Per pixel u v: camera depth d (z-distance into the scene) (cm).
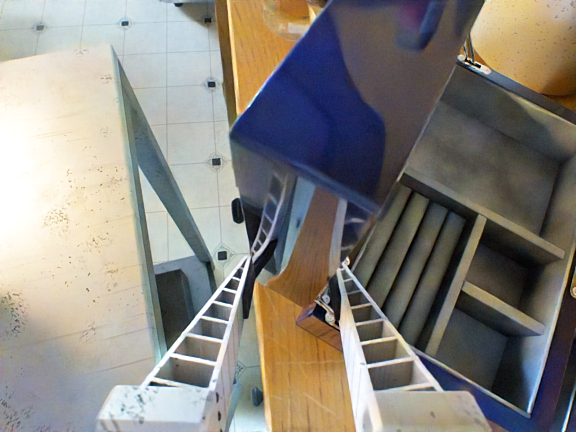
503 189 24.0
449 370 16.5
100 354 22.1
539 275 20.7
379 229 20.0
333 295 14.4
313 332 22.2
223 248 113.2
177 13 146.7
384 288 18.8
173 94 132.3
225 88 71.7
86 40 138.2
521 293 21.5
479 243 22.4
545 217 23.3
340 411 22.5
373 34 6.7
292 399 22.5
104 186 26.1
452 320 20.6
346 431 22.1
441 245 20.0
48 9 142.5
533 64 29.9
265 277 14.9
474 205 20.1
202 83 135.0
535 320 18.1
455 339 20.2
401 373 9.9
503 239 20.8
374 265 19.4
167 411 7.8
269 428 22.0
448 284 18.7
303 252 9.1
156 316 25.7
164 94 132.0
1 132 27.0
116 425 7.5
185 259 97.7
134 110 35.5
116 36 140.0
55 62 29.7
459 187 23.7
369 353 10.6
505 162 24.8
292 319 24.3
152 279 27.2
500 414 15.9
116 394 8.2
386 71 6.4
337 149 5.7
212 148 125.5
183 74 135.8
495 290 21.4
